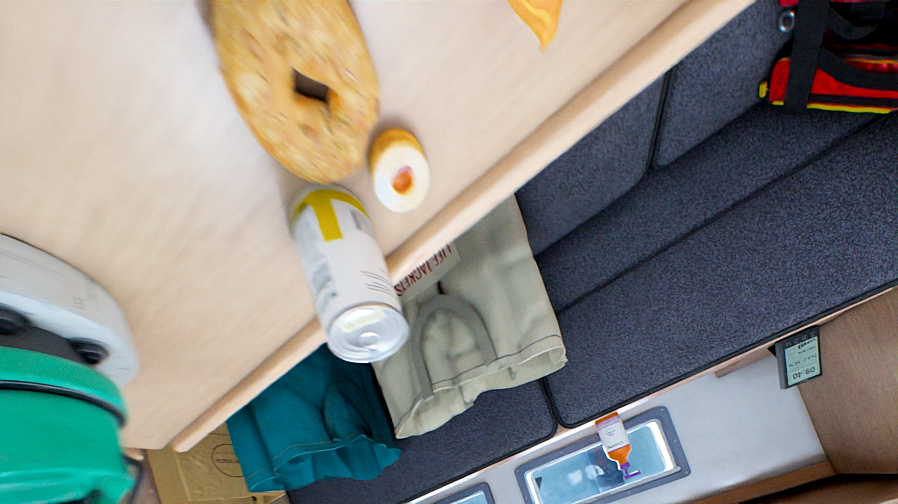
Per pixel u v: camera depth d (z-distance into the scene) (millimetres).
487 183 294
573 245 786
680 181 696
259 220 262
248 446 637
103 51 163
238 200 244
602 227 759
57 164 193
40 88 167
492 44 213
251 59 164
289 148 203
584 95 259
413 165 250
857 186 603
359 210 268
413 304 626
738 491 1078
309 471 843
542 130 273
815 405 967
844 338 800
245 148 217
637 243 740
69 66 164
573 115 263
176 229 247
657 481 1152
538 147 276
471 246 564
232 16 155
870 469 862
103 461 242
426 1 186
